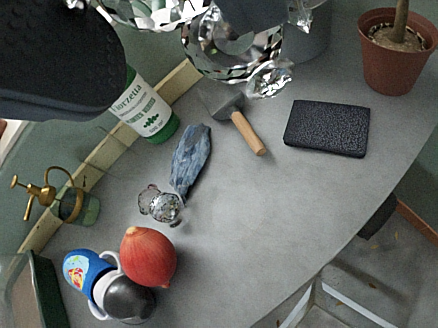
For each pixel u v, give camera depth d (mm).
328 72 301
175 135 377
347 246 845
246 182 282
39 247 414
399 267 703
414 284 641
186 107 398
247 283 225
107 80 54
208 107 344
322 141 250
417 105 220
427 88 220
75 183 390
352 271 789
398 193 724
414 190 615
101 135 398
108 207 374
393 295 665
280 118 302
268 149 289
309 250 214
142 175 369
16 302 326
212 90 385
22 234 395
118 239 331
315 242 215
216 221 275
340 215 216
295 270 211
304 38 280
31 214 387
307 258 212
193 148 313
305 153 264
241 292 223
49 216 390
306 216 232
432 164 464
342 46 311
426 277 627
